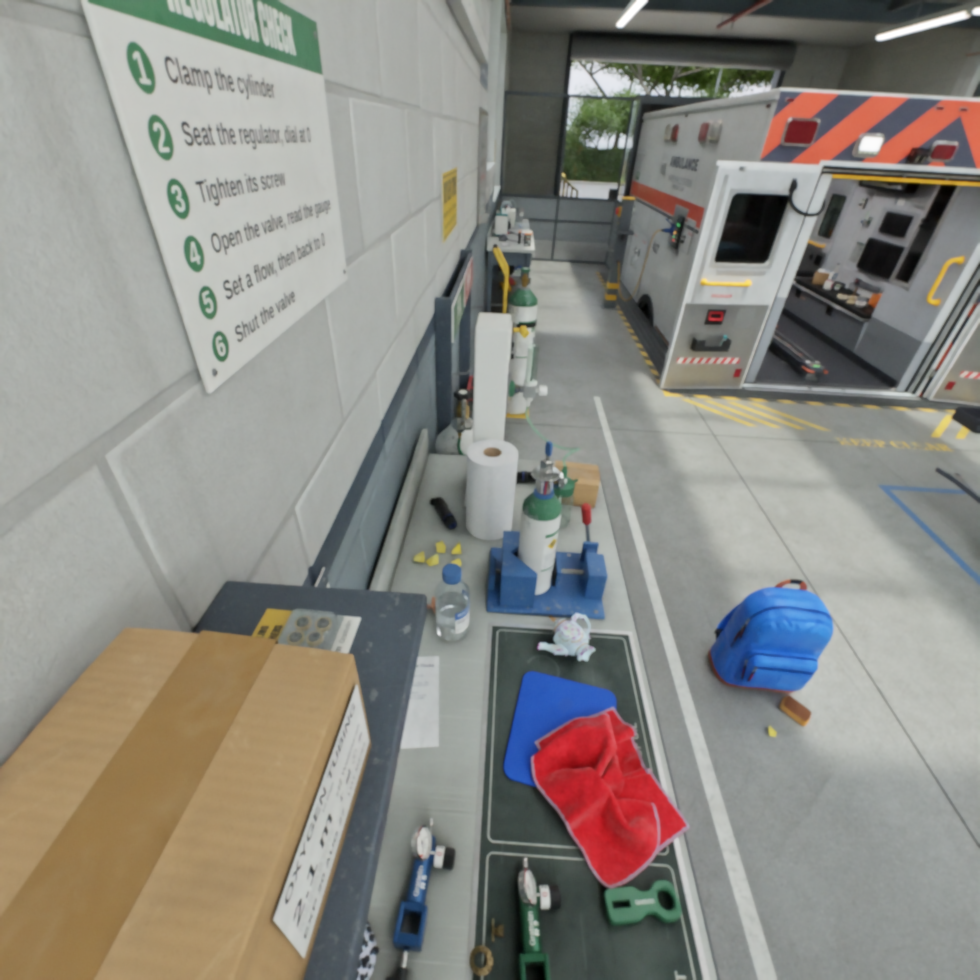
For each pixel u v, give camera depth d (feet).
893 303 14.845
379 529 3.640
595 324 18.632
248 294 1.564
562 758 2.648
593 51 29.536
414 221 4.214
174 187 1.192
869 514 9.520
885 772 5.549
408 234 4.003
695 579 7.914
